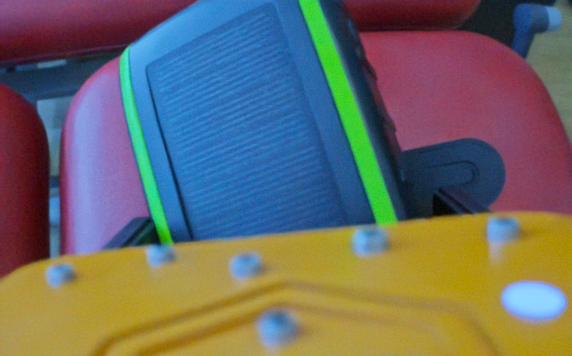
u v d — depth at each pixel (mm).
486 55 303
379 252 60
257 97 122
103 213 232
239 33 125
